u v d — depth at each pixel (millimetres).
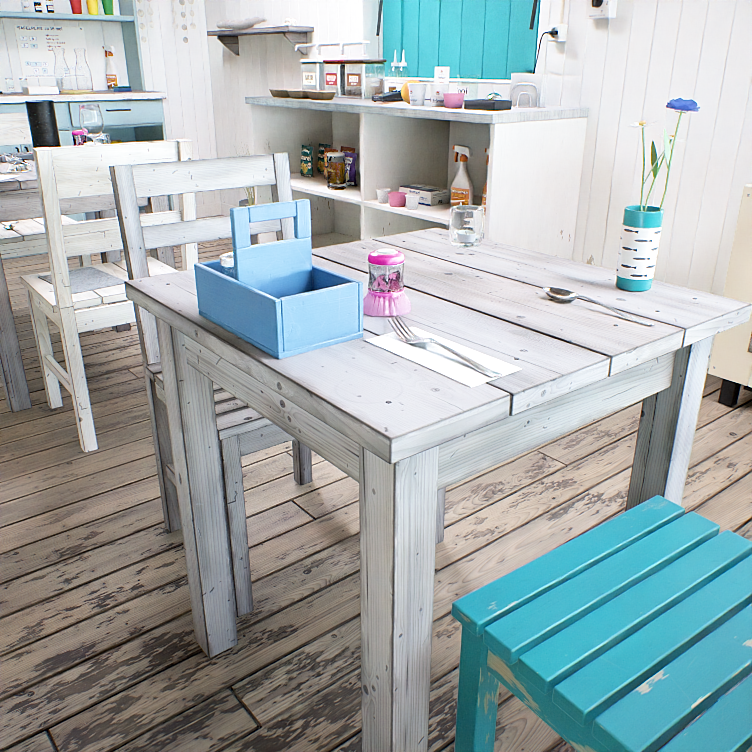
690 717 783
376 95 3423
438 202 3279
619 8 2767
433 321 1023
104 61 4815
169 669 1433
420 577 853
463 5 3523
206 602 1406
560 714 836
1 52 4438
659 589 955
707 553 1025
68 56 4669
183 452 1277
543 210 2991
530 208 2937
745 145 2534
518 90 2979
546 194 2972
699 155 2667
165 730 1302
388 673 885
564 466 2153
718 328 1052
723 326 1060
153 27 4957
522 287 1174
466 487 2045
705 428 2374
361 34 3929
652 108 2762
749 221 2294
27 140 3204
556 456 2204
